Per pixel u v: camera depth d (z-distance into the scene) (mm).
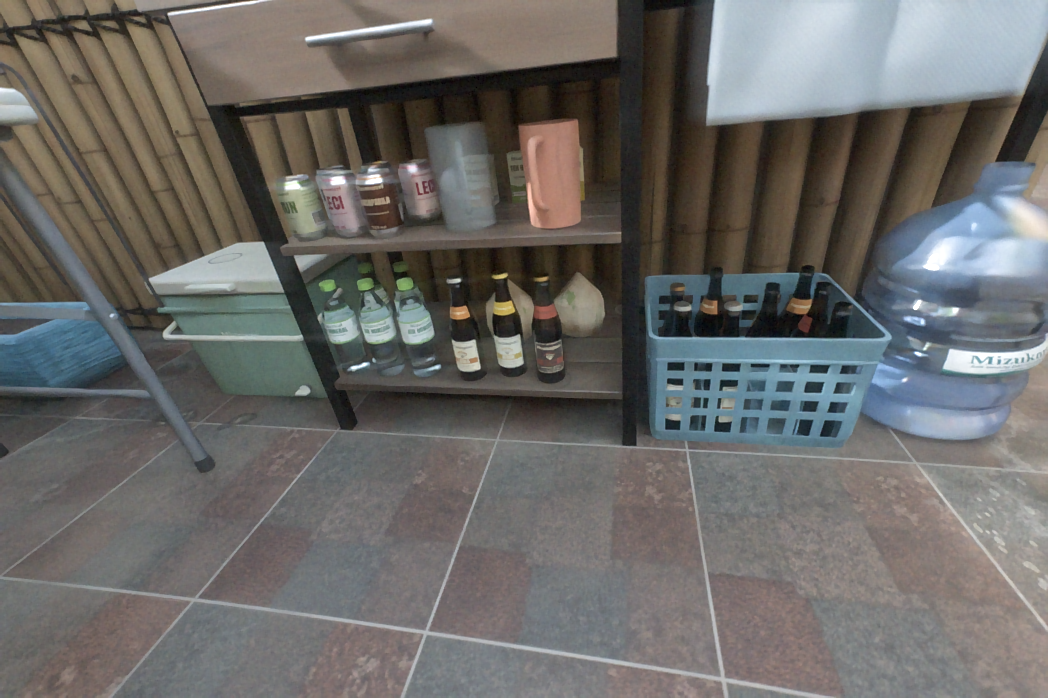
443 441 984
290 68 634
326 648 627
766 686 540
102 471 1010
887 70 483
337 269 1162
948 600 607
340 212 806
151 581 751
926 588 622
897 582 631
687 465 855
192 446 938
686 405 862
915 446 842
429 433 1013
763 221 1101
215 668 621
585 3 535
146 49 1157
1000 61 461
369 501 853
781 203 1061
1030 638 565
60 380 1299
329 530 803
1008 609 594
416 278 1350
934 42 460
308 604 685
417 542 763
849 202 1046
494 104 1068
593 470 868
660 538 724
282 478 931
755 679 547
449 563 722
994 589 615
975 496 740
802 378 786
